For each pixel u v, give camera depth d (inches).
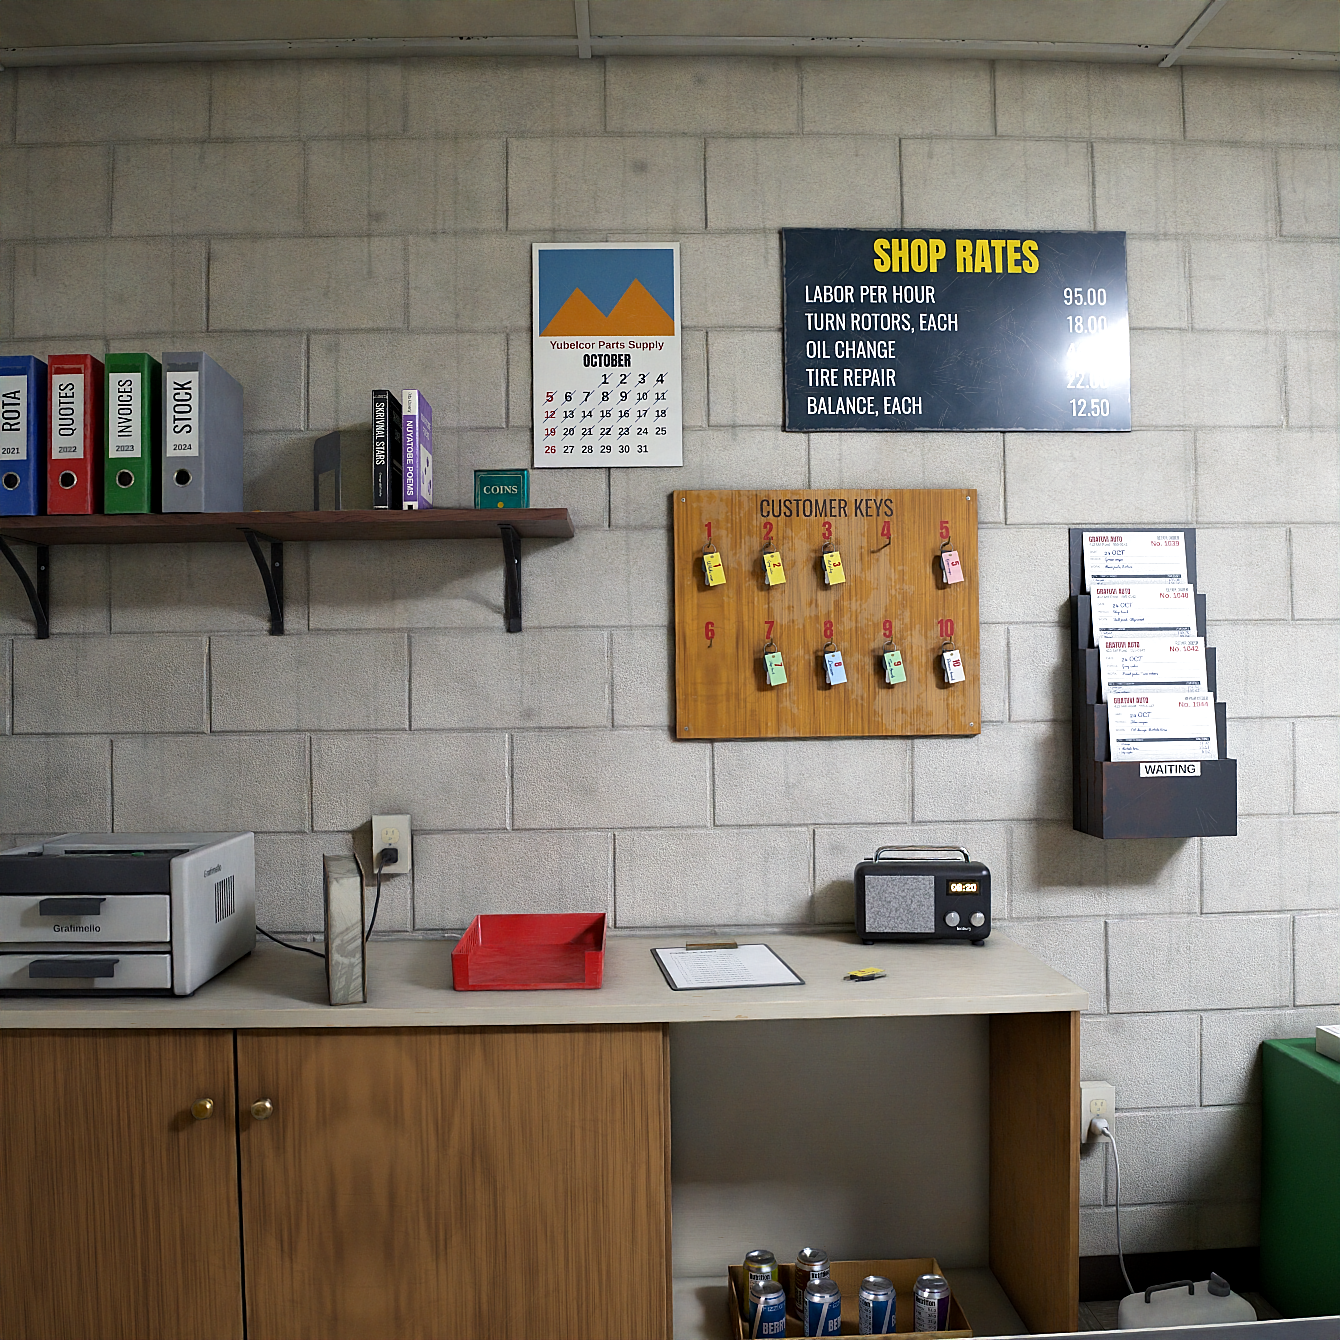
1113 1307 96.90
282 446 96.11
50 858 77.92
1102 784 91.49
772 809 97.15
